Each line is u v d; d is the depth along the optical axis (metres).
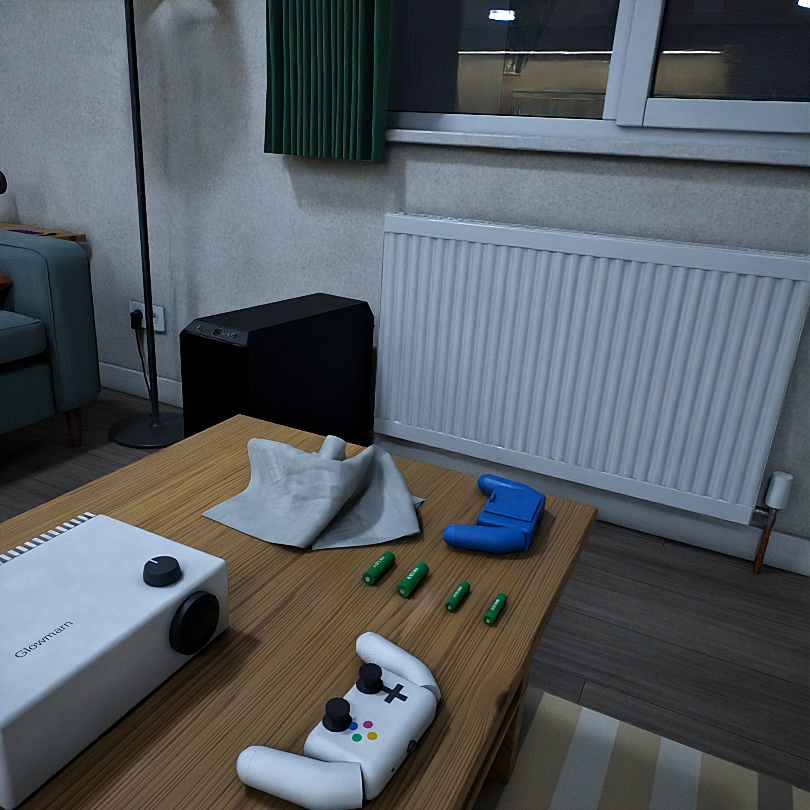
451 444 1.847
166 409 2.363
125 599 0.548
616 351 1.584
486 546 0.770
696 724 1.167
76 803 0.461
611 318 1.568
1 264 1.821
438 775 0.500
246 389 1.494
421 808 0.474
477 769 0.526
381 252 1.891
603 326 1.585
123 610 0.535
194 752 0.505
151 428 2.150
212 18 1.918
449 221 1.677
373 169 1.832
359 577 0.724
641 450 1.628
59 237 2.247
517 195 1.684
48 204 2.411
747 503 1.551
